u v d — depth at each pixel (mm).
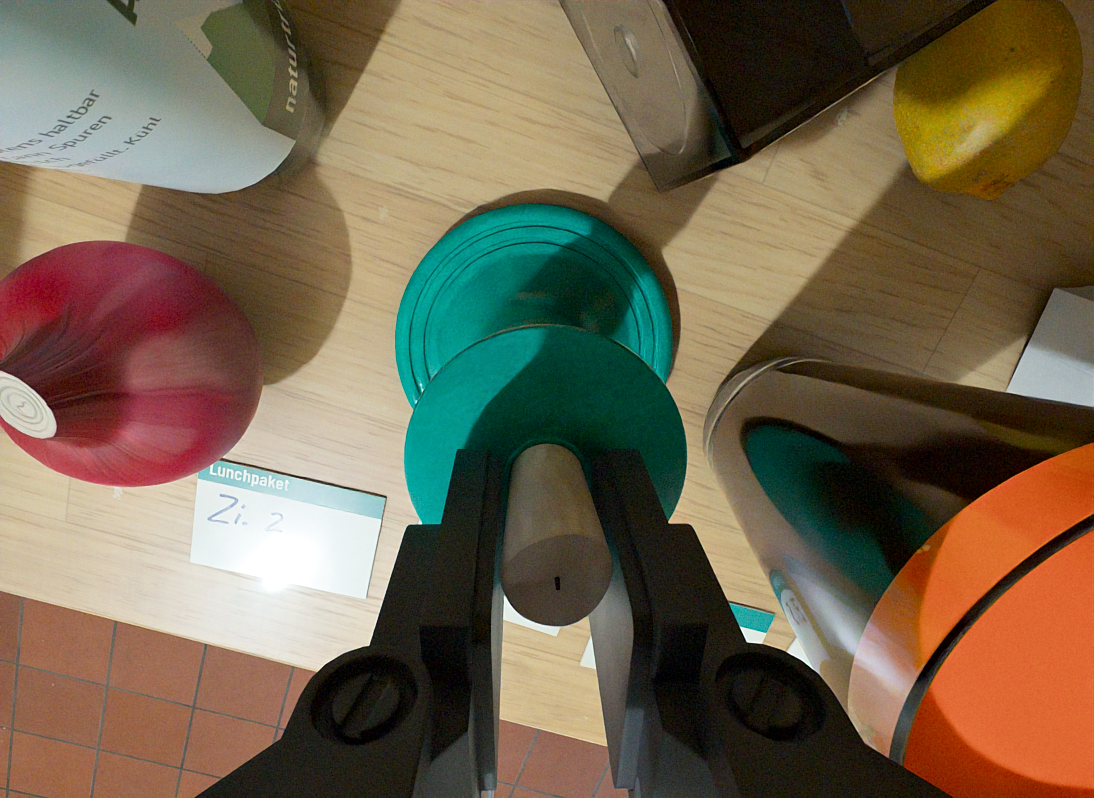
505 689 259
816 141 191
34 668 1290
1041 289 207
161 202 195
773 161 193
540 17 180
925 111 159
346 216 197
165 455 162
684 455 97
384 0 178
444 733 54
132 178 136
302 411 219
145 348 151
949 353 214
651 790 59
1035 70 145
